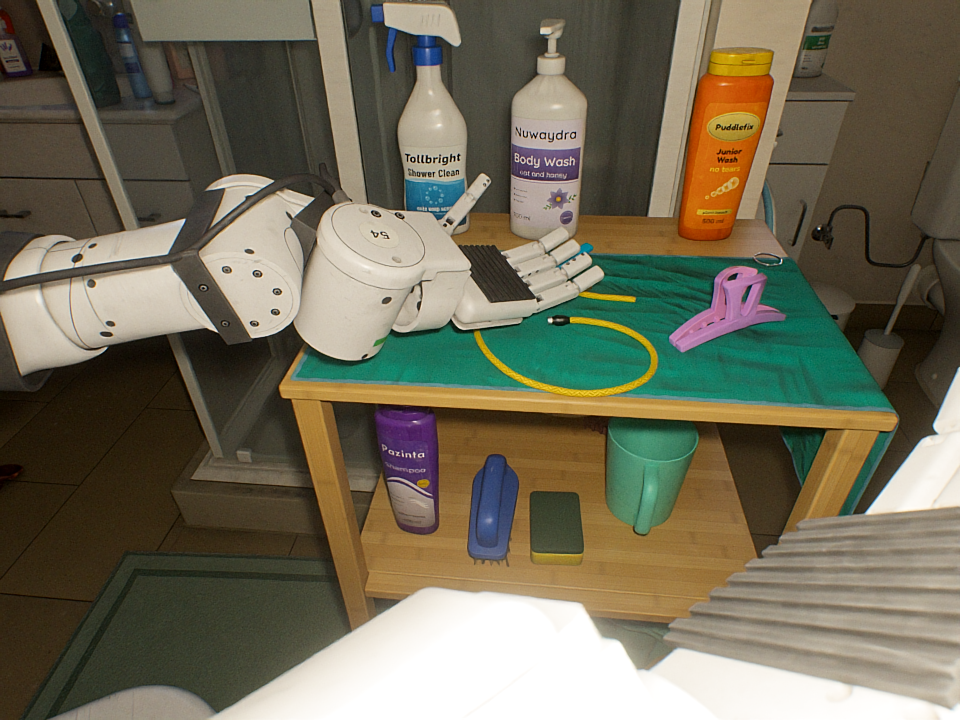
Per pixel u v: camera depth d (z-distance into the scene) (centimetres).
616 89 166.0
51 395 182.4
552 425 96.3
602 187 183.5
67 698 109.7
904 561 11.8
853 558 13.1
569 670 7.6
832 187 178.0
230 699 108.9
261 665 113.8
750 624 13.1
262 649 116.4
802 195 152.8
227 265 38.9
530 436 94.4
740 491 146.6
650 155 109.4
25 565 133.6
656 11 110.2
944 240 167.5
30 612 124.3
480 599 8.8
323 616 121.6
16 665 115.4
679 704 9.8
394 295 43.5
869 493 145.3
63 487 152.1
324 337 45.3
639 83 127.2
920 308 196.4
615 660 7.8
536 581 73.7
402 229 45.3
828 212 182.4
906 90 161.2
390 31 66.6
